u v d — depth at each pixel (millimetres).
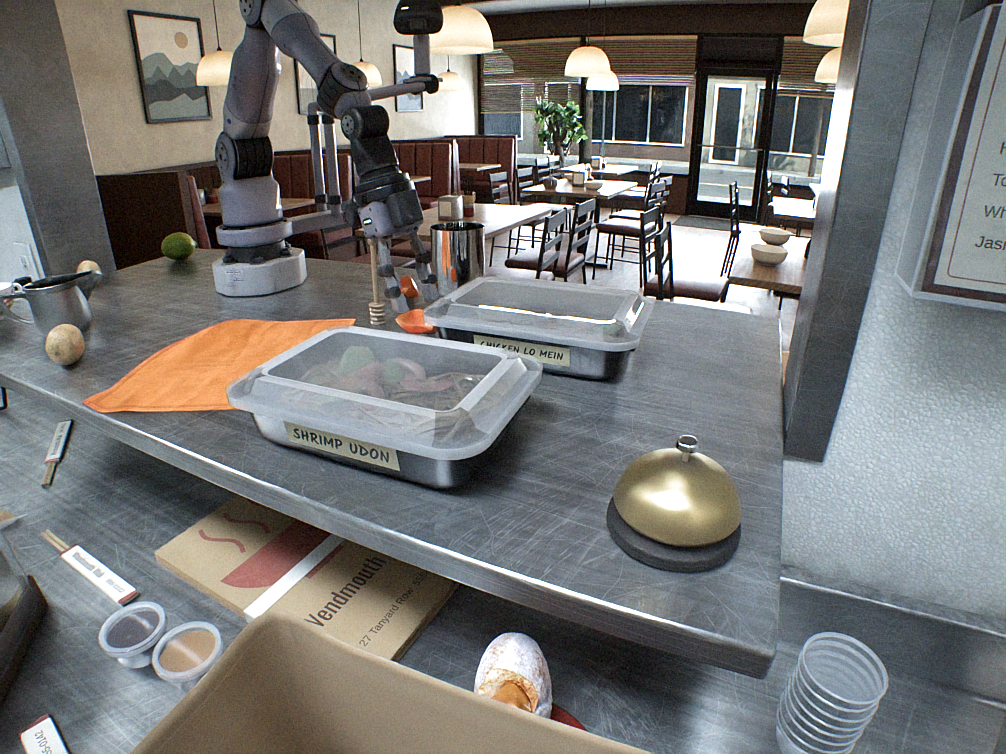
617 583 310
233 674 232
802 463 466
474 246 745
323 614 532
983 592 432
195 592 571
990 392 375
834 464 453
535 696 352
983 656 420
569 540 344
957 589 441
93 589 565
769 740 418
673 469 322
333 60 596
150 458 809
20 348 656
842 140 367
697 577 312
